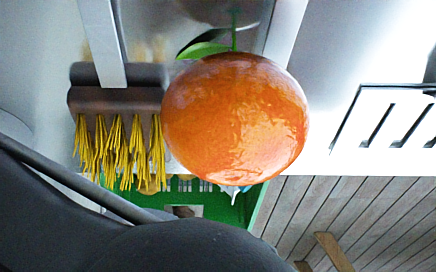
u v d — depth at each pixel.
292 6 0.279
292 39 0.304
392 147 0.446
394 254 4.599
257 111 0.271
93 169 0.404
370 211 3.631
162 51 0.332
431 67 0.349
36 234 0.065
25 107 0.391
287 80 0.284
